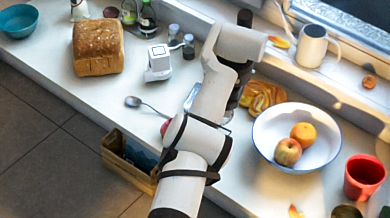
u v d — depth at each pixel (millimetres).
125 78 1938
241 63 1328
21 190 2804
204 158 1201
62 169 2861
